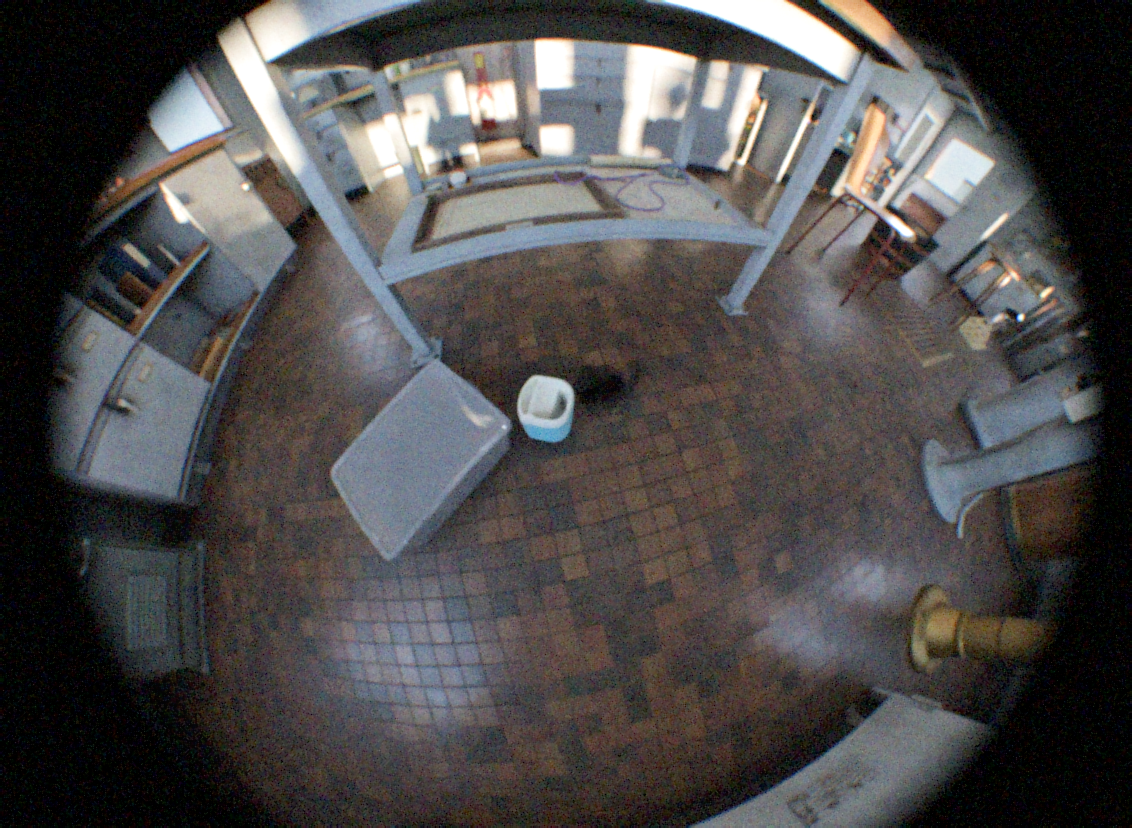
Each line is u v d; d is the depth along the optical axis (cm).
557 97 100.9
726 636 43.9
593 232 49.7
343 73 72.1
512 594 48.9
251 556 45.0
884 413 67.2
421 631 44.0
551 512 56.2
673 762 30.7
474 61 101.8
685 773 28.9
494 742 33.5
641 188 65.0
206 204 39.1
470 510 55.9
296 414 65.0
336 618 42.4
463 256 47.9
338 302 87.1
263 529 49.0
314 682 33.6
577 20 28.4
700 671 40.8
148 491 27.4
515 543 53.4
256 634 35.4
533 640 44.8
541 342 74.4
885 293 104.1
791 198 42.6
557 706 38.3
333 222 30.3
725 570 50.3
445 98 106.8
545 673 41.7
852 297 96.6
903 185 185.2
